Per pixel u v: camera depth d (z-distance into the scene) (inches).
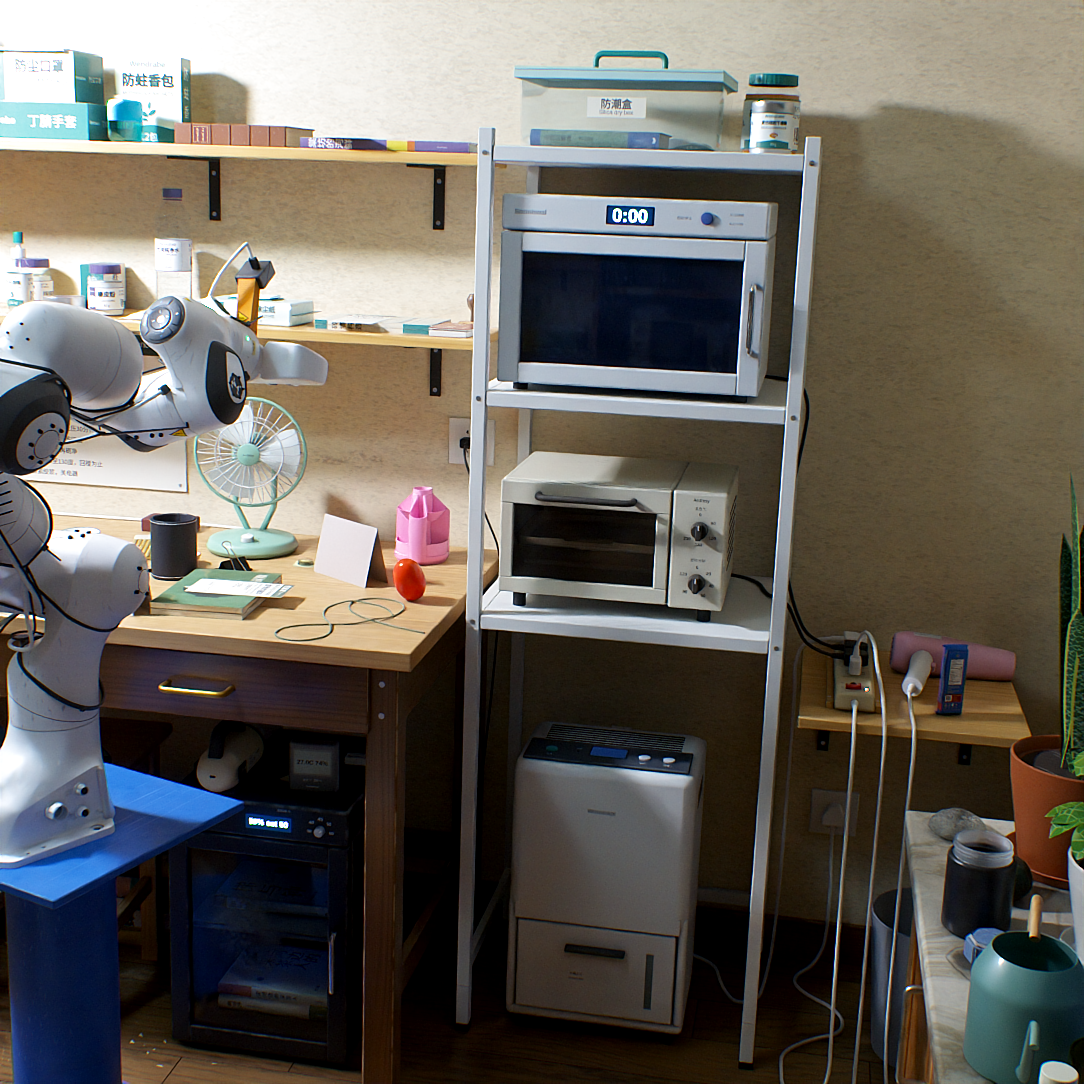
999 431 99.62
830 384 101.03
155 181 106.87
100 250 108.75
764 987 105.60
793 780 107.43
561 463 98.10
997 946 60.39
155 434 76.84
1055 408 98.64
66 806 72.58
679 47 98.26
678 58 98.42
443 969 106.45
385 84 102.36
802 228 83.99
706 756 108.27
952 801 105.57
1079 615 72.69
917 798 105.99
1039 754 77.85
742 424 102.71
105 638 73.64
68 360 64.27
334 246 105.43
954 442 100.32
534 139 90.98
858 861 107.80
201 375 75.42
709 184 99.75
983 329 98.44
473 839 95.87
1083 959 66.56
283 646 84.57
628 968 96.35
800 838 108.26
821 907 109.07
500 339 89.15
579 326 100.21
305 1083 92.42
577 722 109.58
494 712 110.63
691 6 97.58
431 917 99.15
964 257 97.71
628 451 104.60
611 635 91.18
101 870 70.66
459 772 109.17
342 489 109.16
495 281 103.82
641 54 91.00
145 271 108.44
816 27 96.42
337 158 95.27
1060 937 68.20
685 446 103.77
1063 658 75.73
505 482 92.40
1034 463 99.63
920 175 97.14
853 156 97.67
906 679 92.78
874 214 98.19
